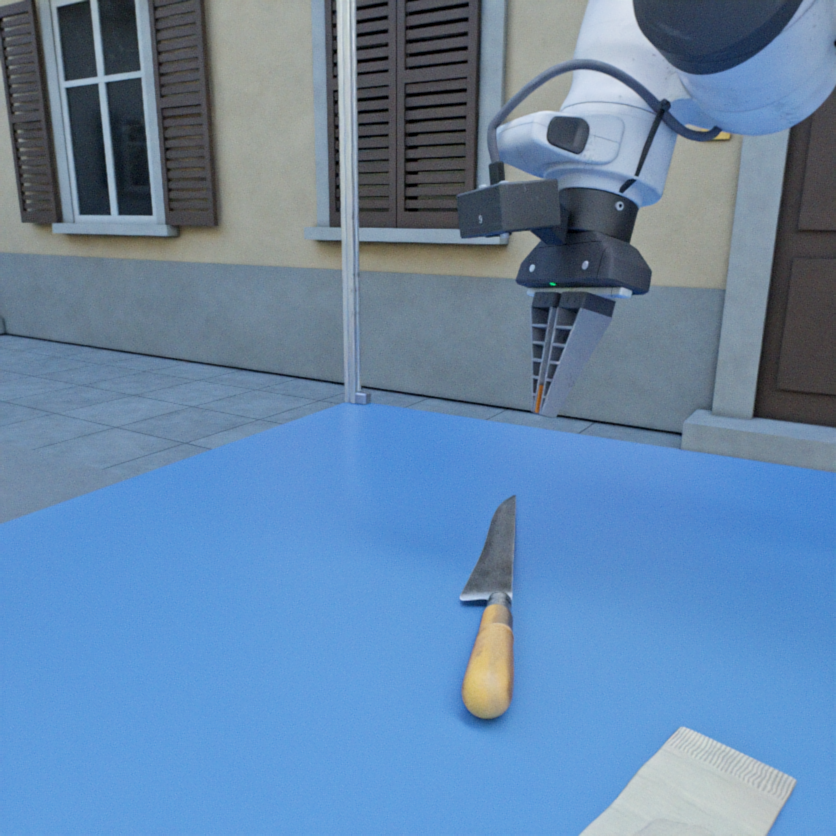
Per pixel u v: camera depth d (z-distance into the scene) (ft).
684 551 2.195
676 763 1.327
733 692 1.542
